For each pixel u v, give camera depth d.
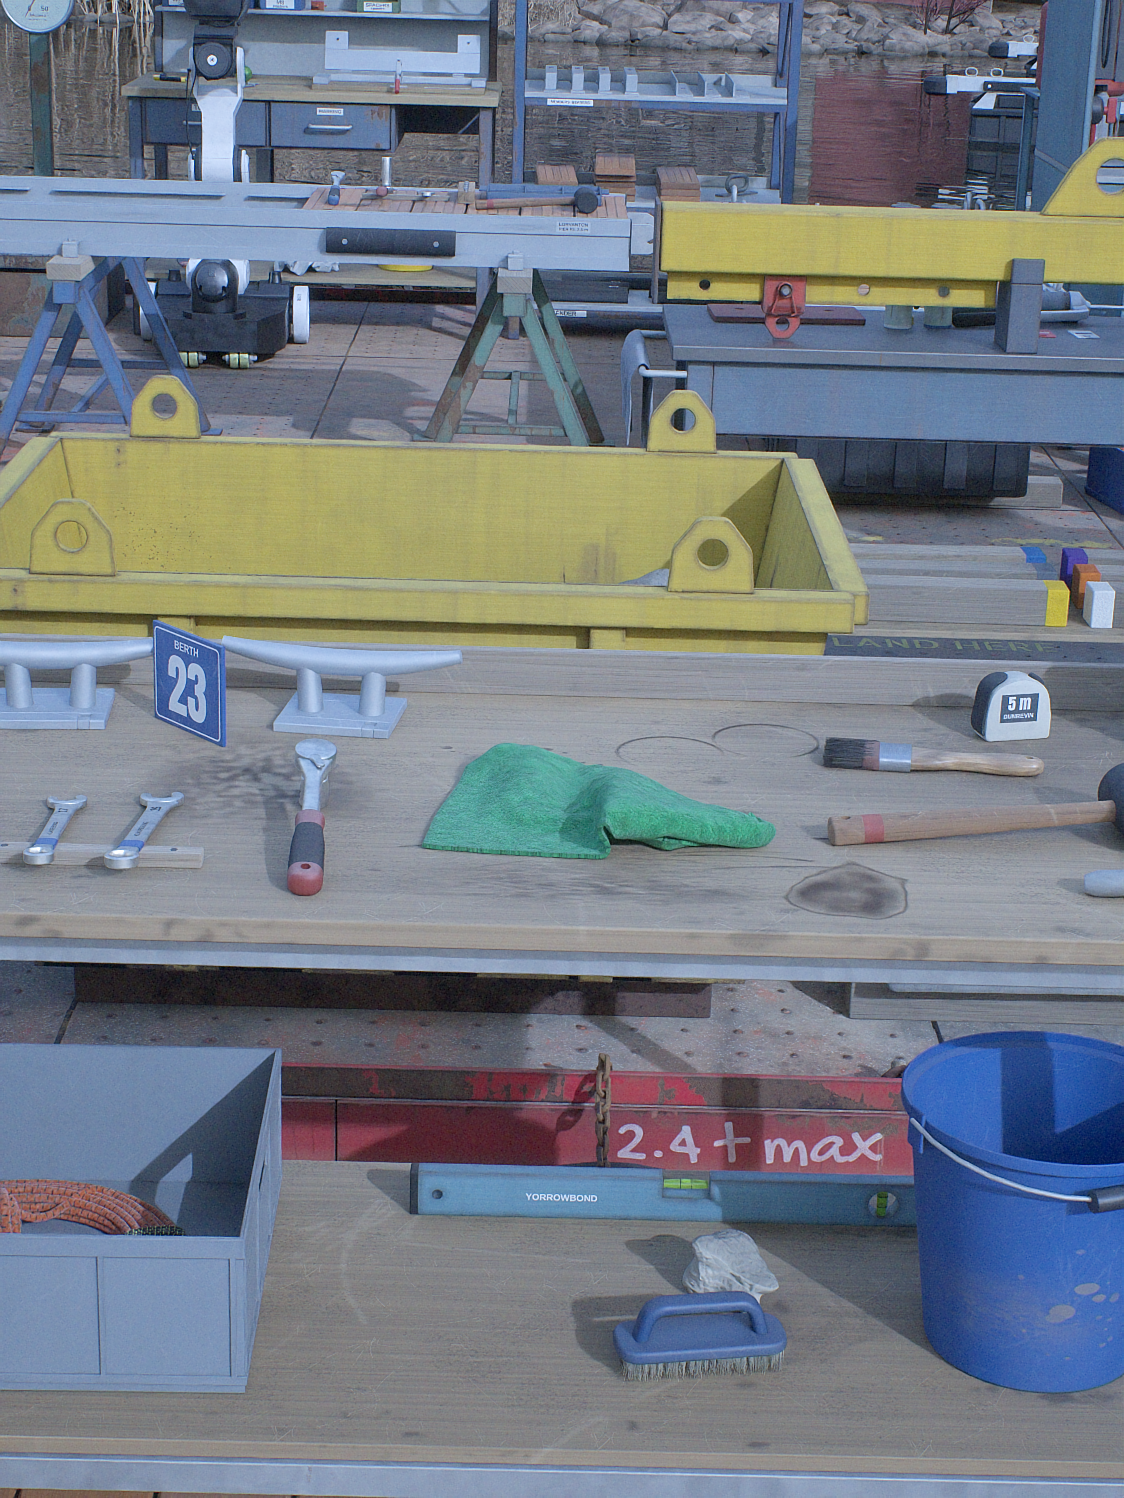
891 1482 2.459
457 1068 3.686
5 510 4.013
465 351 7.728
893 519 7.061
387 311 10.004
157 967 3.850
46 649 2.704
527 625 3.684
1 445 7.023
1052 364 4.926
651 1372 2.574
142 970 3.955
